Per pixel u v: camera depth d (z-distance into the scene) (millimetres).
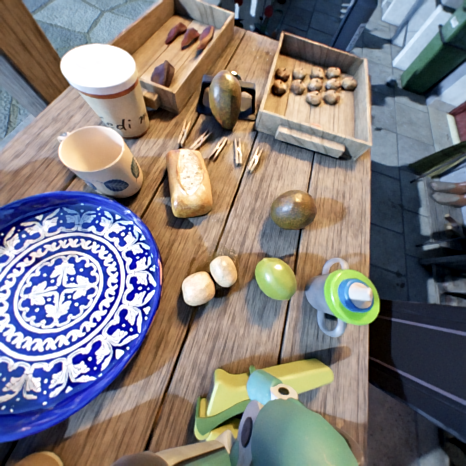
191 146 330
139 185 281
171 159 281
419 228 1329
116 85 238
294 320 259
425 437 882
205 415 186
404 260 1217
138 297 232
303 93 433
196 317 244
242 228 298
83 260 239
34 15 1594
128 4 1844
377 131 1659
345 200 347
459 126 1810
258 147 351
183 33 454
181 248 273
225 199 313
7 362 194
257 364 234
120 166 226
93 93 238
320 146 351
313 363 227
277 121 348
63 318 214
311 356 245
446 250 1292
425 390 275
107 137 248
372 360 369
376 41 2285
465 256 1001
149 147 330
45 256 234
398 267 1192
